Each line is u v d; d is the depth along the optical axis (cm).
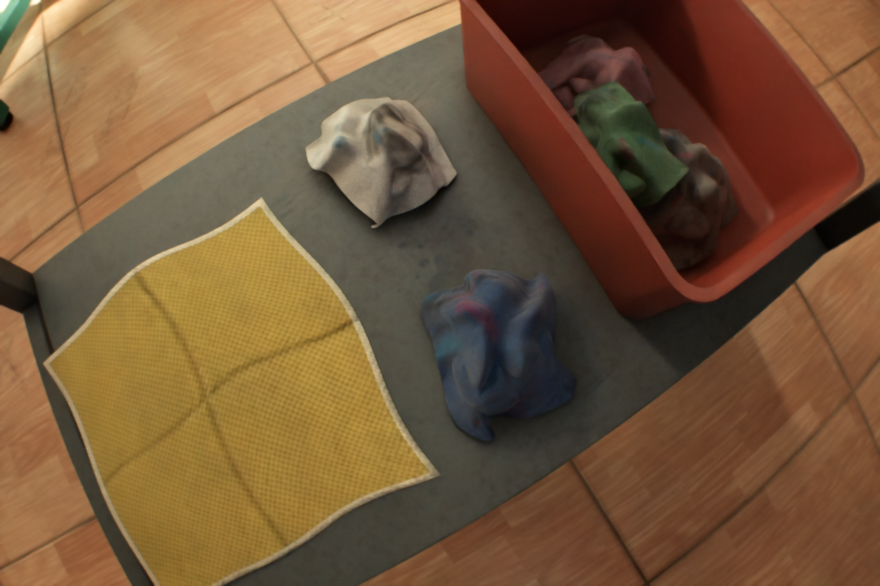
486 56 36.0
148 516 35.5
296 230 41.2
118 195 68.2
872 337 63.6
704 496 58.7
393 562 35.2
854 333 63.8
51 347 39.3
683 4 38.8
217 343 38.9
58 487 57.9
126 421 37.3
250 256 40.6
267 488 36.4
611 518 58.3
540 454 37.2
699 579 56.0
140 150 69.9
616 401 38.1
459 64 45.2
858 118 73.6
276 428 37.5
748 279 40.5
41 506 57.0
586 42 42.2
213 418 37.5
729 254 40.3
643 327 39.5
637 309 35.9
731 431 60.7
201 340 39.0
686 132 43.4
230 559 34.9
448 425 37.7
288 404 37.9
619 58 39.3
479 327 34.6
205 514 35.7
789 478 58.9
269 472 36.7
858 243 67.4
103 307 39.5
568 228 40.0
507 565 57.0
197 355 38.7
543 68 44.7
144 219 41.5
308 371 38.5
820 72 75.8
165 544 35.0
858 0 83.0
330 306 39.7
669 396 61.9
